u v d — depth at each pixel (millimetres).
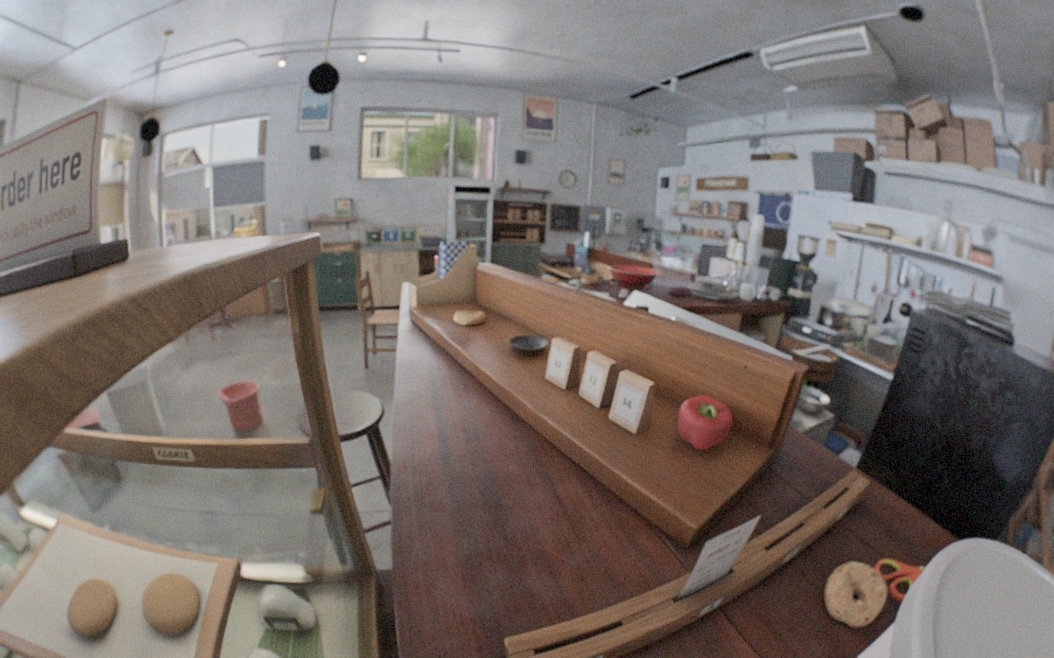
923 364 479
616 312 763
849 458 861
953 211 1820
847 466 478
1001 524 206
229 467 286
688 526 362
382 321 3122
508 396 681
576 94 5285
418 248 4986
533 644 232
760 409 505
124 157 2185
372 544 1399
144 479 1294
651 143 6205
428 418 629
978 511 277
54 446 174
